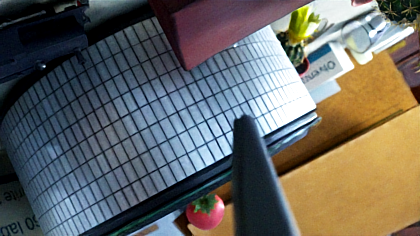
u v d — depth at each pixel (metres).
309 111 0.207
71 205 0.173
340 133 0.862
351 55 0.859
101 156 0.165
